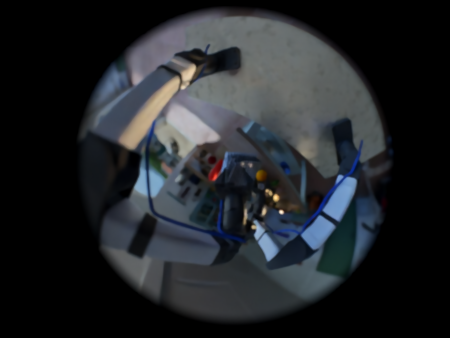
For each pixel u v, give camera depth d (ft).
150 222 0.187
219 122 4.451
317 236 0.264
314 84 0.257
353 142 0.255
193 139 7.679
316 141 0.614
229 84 0.610
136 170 0.221
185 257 0.206
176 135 9.077
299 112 0.528
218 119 4.287
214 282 1.781
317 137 0.576
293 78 0.323
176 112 5.183
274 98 0.559
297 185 5.380
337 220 0.208
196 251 0.252
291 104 0.517
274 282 2.173
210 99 0.853
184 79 0.271
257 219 1.038
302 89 0.353
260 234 0.746
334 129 0.372
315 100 0.350
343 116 0.244
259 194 1.298
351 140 0.268
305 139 0.691
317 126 0.502
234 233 0.462
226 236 0.387
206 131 5.694
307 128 0.590
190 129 6.426
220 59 0.365
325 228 0.255
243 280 2.529
